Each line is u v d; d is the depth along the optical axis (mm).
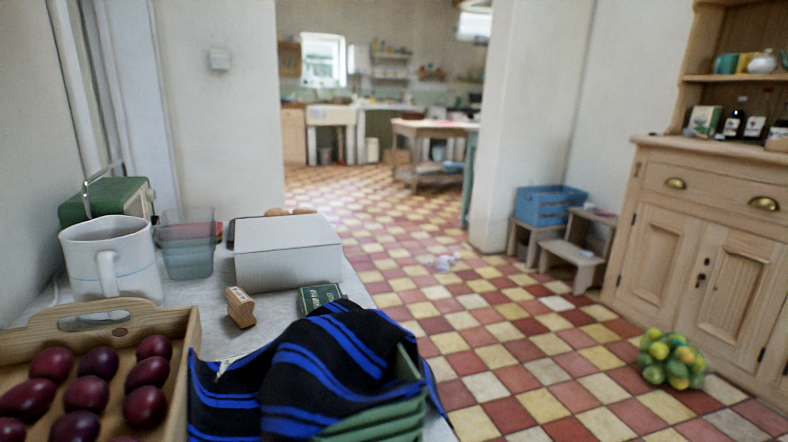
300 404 324
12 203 641
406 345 438
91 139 952
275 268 714
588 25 2597
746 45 1807
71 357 492
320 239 752
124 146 1908
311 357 379
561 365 1756
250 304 606
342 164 6082
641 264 2049
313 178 5169
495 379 1658
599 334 1994
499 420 1450
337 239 754
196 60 1931
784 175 1472
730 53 1868
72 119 895
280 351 397
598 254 2704
